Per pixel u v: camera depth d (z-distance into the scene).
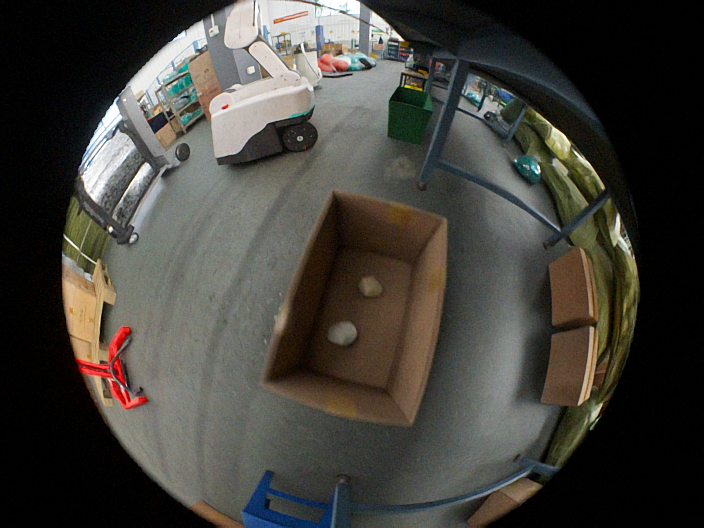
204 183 0.803
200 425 0.351
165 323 0.499
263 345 0.504
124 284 0.549
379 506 0.177
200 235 0.658
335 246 0.570
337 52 3.131
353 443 0.388
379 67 2.654
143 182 0.620
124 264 0.606
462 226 0.671
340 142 0.878
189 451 0.263
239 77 0.838
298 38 3.771
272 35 3.190
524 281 0.579
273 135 0.677
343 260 0.603
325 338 0.513
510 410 0.375
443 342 0.509
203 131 1.238
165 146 1.349
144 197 0.672
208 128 1.249
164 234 0.675
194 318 0.521
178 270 0.593
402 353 0.421
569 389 0.209
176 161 1.023
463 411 0.410
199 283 0.574
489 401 0.411
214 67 0.604
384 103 1.192
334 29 3.265
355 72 2.068
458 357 0.487
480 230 0.668
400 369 0.376
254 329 0.521
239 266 0.601
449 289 0.573
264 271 0.595
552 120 0.297
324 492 0.285
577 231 0.555
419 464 0.337
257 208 0.699
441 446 0.362
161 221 0.717
